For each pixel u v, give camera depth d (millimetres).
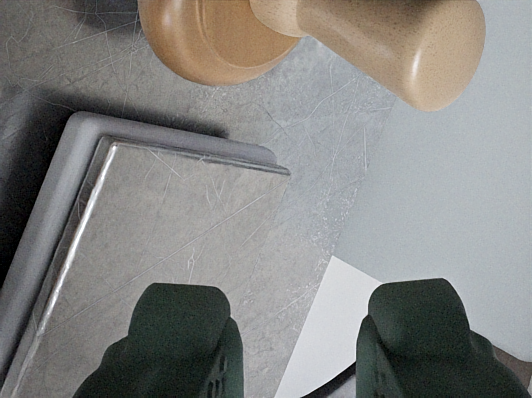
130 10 485
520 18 690
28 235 463
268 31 481
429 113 711
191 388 181
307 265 657
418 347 191
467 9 415
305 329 1148
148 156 469
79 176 461
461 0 413
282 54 493
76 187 461
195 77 470
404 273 701
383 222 715
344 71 621
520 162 673
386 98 662
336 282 1164
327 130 627
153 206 482
